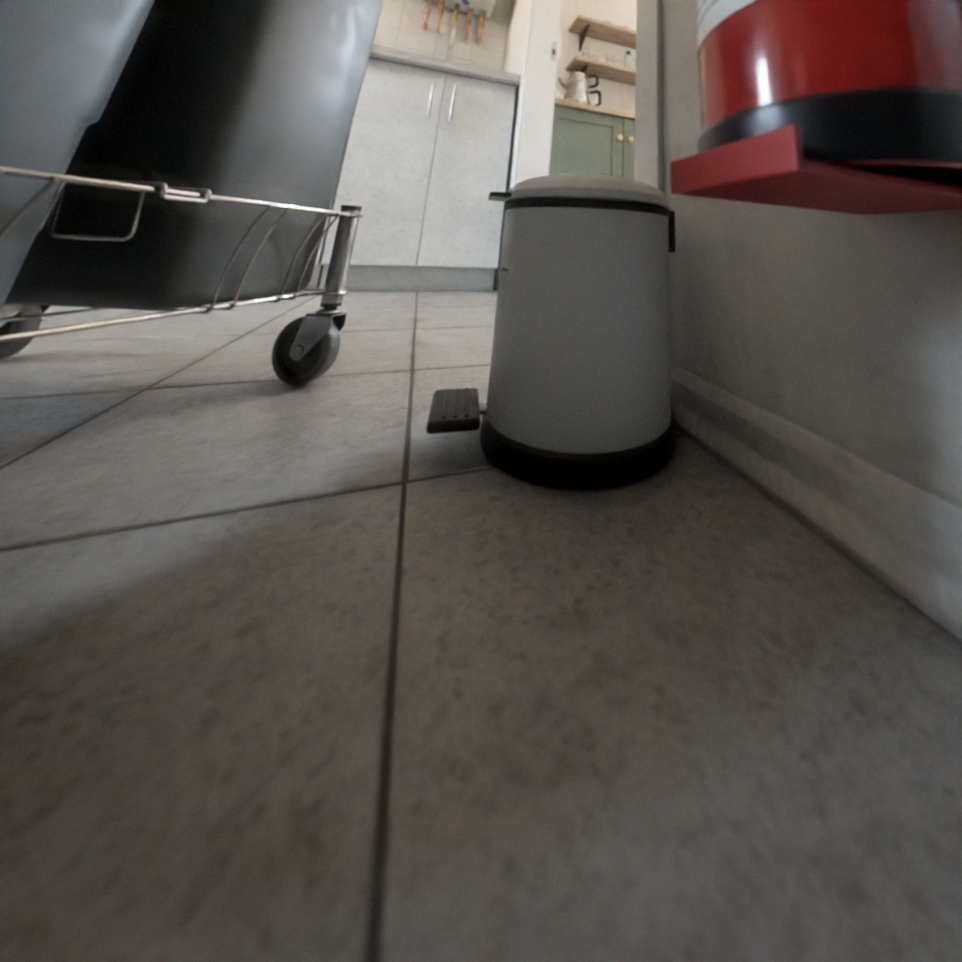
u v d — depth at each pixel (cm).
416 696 16.6
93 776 13.7
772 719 16.3
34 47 26.6
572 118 192.7
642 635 19.6
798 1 19.3
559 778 14.2
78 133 29.6
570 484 30.9
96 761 14.1
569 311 34.8
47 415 39.3
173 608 19.9
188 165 38.5
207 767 14.1
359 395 47.7
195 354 60.5
